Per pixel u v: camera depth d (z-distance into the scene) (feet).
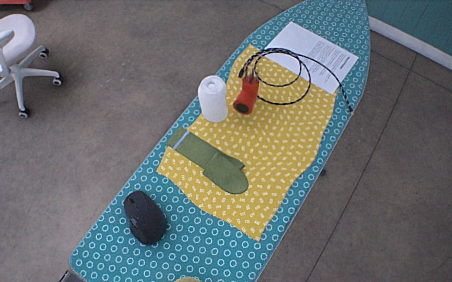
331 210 5.494
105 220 2.463
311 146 2.721
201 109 2.883
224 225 2.449
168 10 7.562
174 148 2.713
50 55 7.036
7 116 6.350
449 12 5.857
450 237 5.243
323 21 3.347
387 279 4.985
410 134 6.109
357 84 2.996
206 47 7.037
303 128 2.790
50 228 5.362
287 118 2.836
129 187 2.579
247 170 2.634
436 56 6.783
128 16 7.504
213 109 2.619
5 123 6.277
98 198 5.601
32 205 5.535
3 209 5.495
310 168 2.640
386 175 5.753
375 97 6.472
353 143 6.031
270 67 3.075
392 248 5.196
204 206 2.510
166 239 2.404
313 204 5.543
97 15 7.553
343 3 3.475
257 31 3.279
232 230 2.433
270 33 3.267
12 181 5.730
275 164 2.653
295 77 3.024
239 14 7.474
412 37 6.791
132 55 6.970
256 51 3.160
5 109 6.427
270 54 3.142
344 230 5.344
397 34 6.964
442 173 5.755
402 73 6.745
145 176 2.618
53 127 6.221
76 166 5.861
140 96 6.504
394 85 6.605
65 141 6.085
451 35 6.230
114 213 2.488
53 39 7.252
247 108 2.757
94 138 6.107
